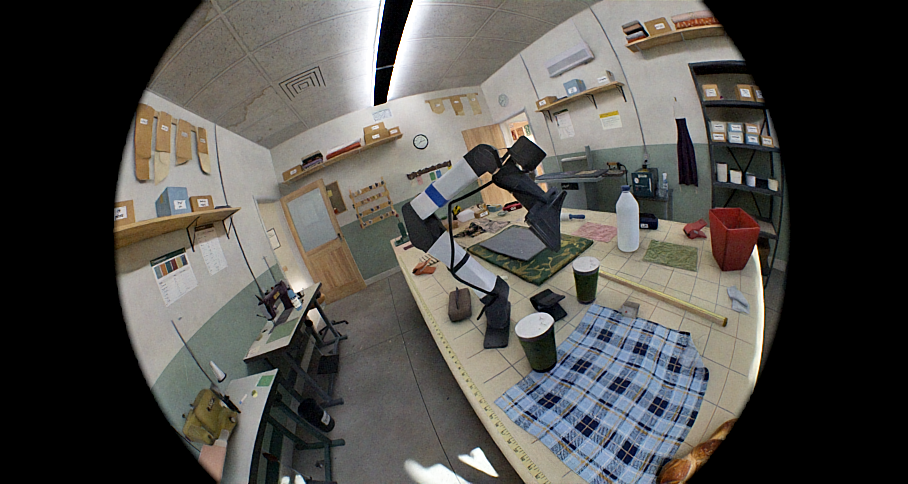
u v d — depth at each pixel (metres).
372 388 1.399
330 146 3.054
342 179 3.233
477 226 1.558
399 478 0.619
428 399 1.217
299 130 2.661
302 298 1.737
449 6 1.237
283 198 2.752
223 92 0.795
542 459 0.202
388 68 2.062
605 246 0.770
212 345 0.618
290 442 0.739
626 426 0.176
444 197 0.500
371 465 0.703
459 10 1.326
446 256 0.557
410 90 3.145
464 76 3.168
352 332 2.298
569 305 0.570
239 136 1.607
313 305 2.115
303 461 0.618
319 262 3.156
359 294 3.353
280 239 2.938
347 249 3.311
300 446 0.724
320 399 1.287
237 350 0.862
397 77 2.512
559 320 0.533
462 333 0.633
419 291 0.992
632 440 0.141
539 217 0.389
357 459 0.739
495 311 0.553
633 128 1.637
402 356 1.730
